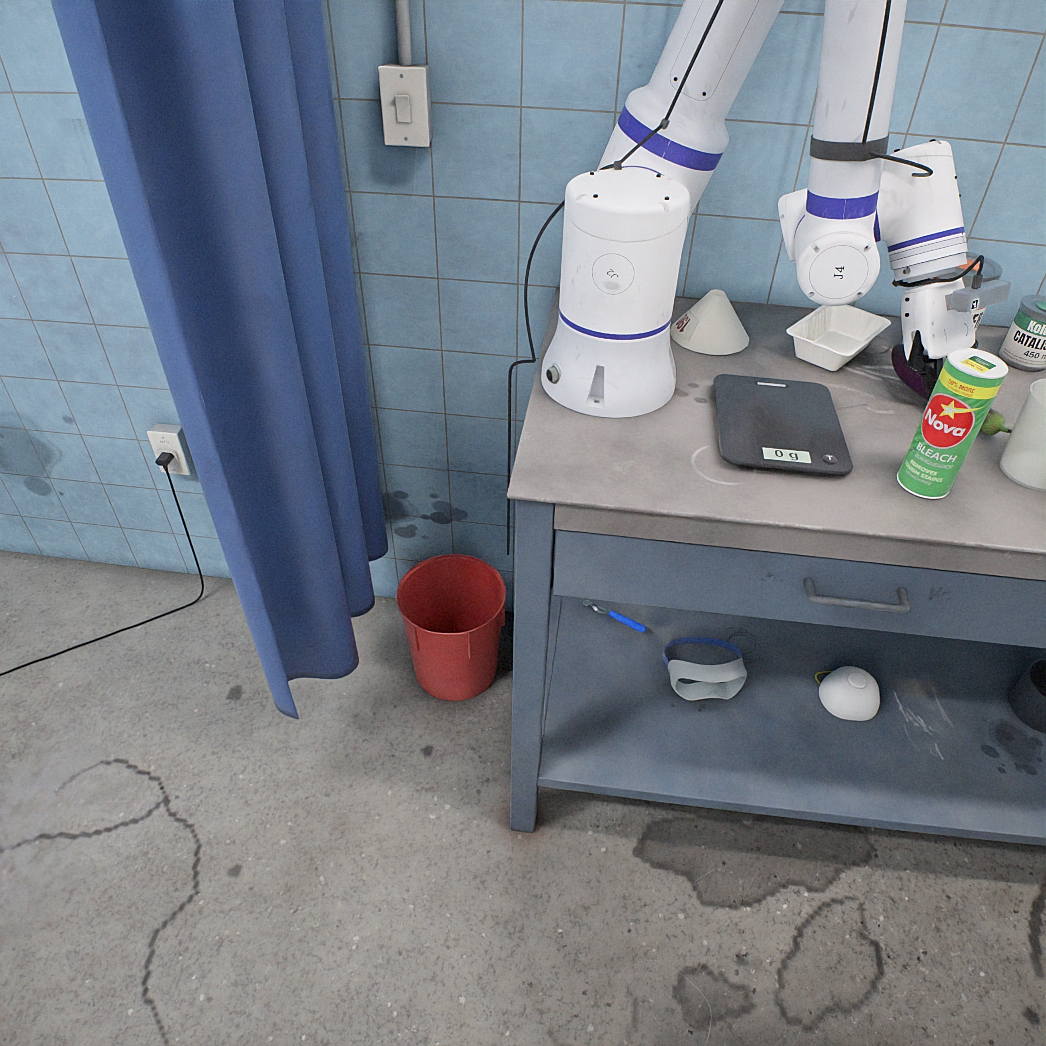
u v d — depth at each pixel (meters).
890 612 1.001
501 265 1.372
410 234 1.356
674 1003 1.314
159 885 1.448
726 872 1.491
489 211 1.309
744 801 1.370
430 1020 1.289
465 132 1.228
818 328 1.249
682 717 1.503
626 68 1.134
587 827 1.558
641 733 1.475
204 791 1.599
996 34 1.033
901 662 1.611
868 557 0.939
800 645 1.643
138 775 1.622
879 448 1.030
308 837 1.530
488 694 1.800
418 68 1.135
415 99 1.164
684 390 1.130
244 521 1.250
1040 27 1.018
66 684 1.793
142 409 1.710
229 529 1.145
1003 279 1.259
